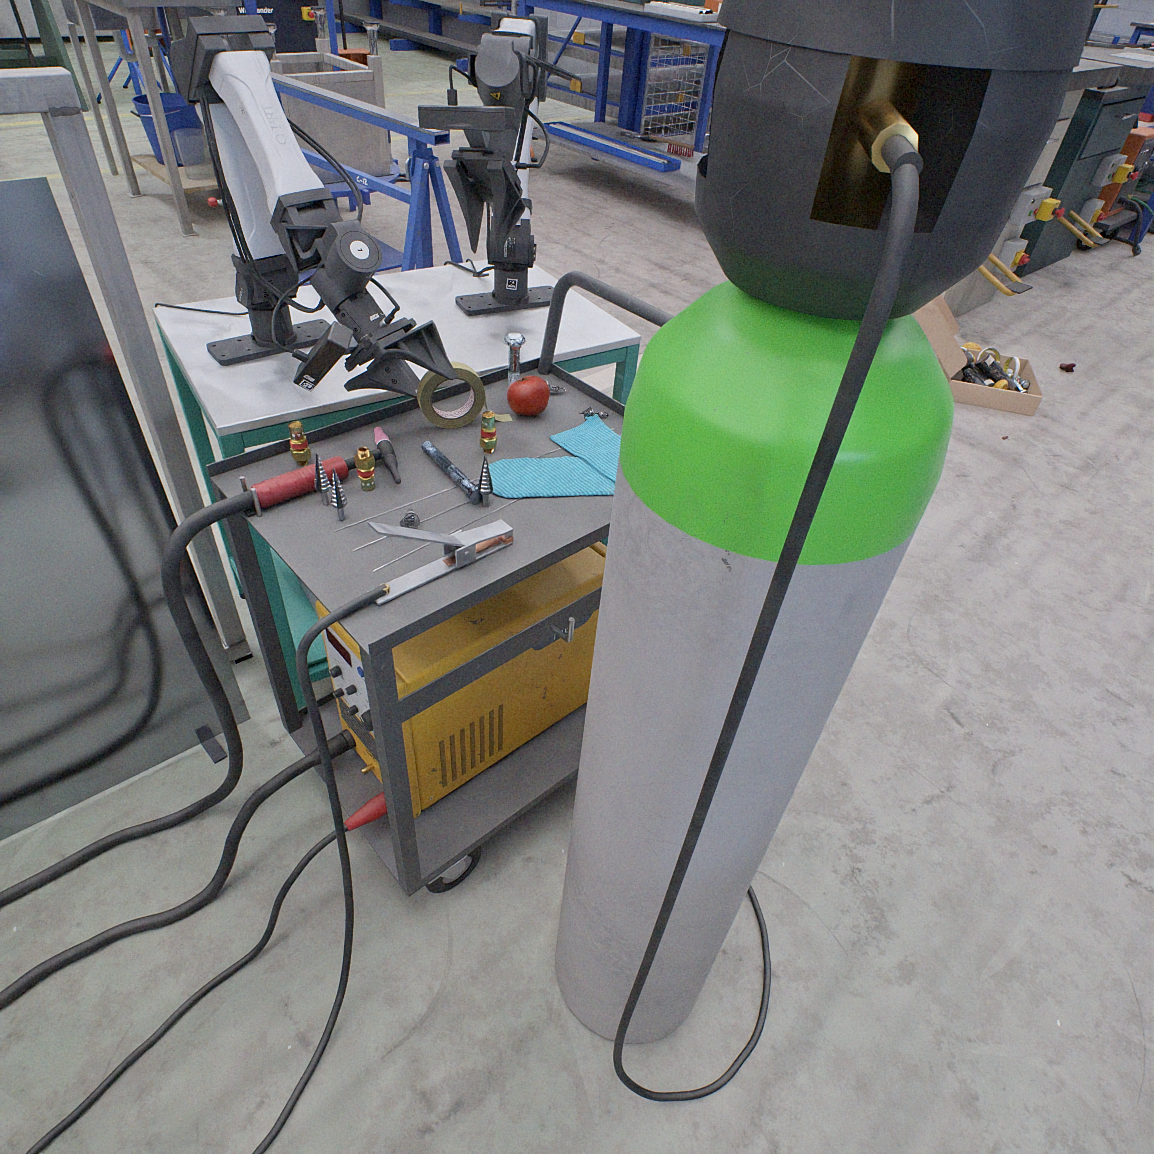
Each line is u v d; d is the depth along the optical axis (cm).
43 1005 111.0
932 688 169.5
